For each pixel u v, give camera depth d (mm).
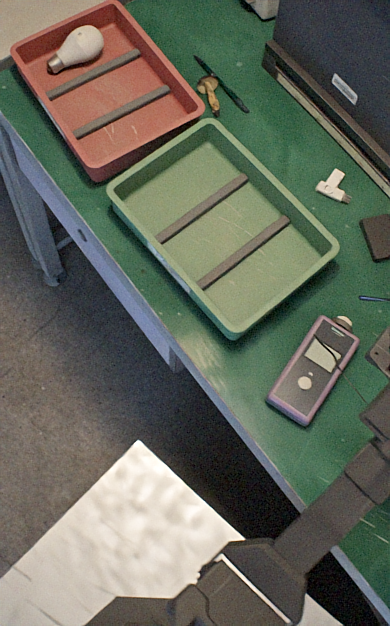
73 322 1805
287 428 956
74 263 1864
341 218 1075
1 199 1926
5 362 1760
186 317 1008
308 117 1141
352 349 970
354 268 1045
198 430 1717
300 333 1006
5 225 1898
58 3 1217
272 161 1107
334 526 629
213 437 1712
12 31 1190
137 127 1116
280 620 637
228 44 1192
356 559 894
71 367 1762
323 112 1112
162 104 1134
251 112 1140
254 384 976
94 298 1831
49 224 1589
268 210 1070
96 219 1059
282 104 1149
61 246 1716
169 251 1040
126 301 1168
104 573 1031
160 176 1084
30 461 1673
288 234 1057
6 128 1165
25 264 1858
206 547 1051
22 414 1714
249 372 982
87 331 1798
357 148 1090
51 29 1124
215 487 1669
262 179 1047
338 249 994
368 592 907
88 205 1067
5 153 1306
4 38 1184
